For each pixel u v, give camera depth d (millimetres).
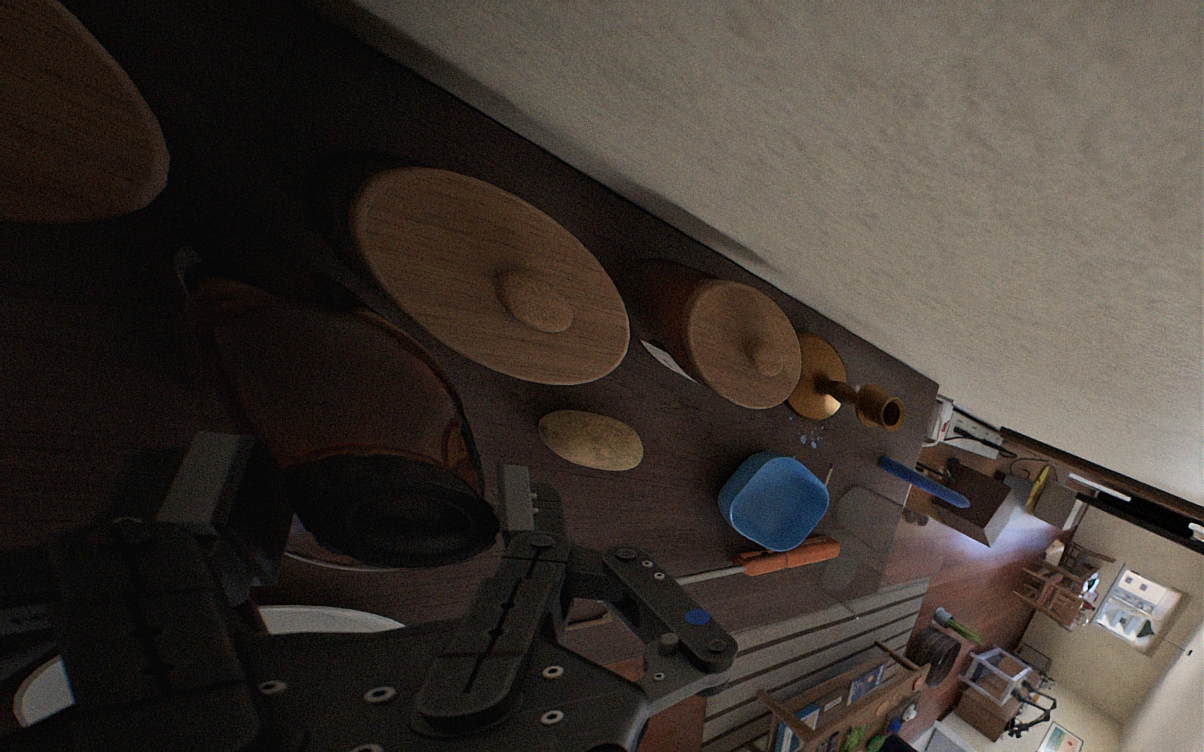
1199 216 68
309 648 76
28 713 158
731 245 242
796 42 67
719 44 75
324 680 74
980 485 1132
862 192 108
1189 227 71
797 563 461
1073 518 2084
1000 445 1265
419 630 87
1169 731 3987
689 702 1405
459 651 83
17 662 69
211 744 59
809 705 1857
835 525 524
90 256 138
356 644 79
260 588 197
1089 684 6516
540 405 246
